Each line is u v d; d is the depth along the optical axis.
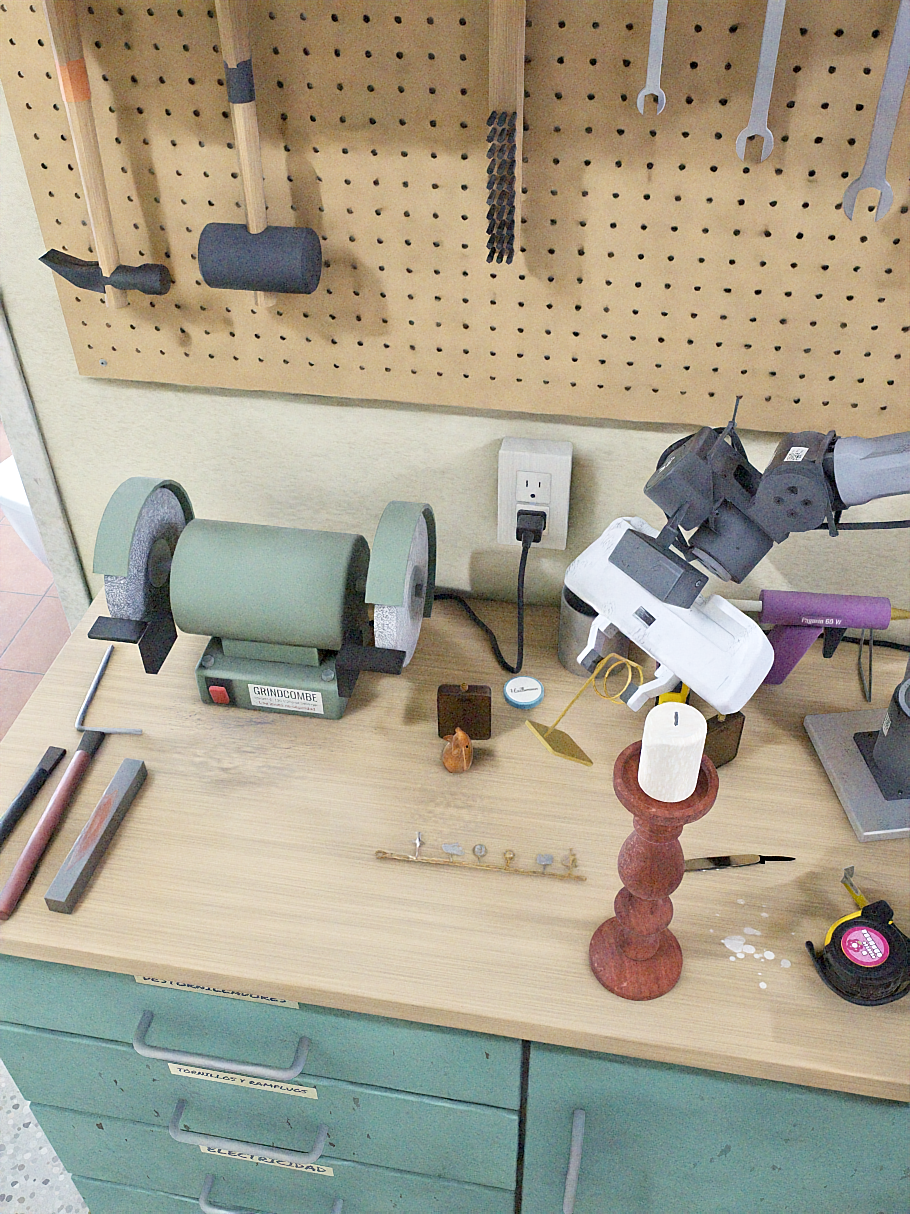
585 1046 0.872
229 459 1.188
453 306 1.001
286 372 1.078
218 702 1.111
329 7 0.856
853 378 0.976
